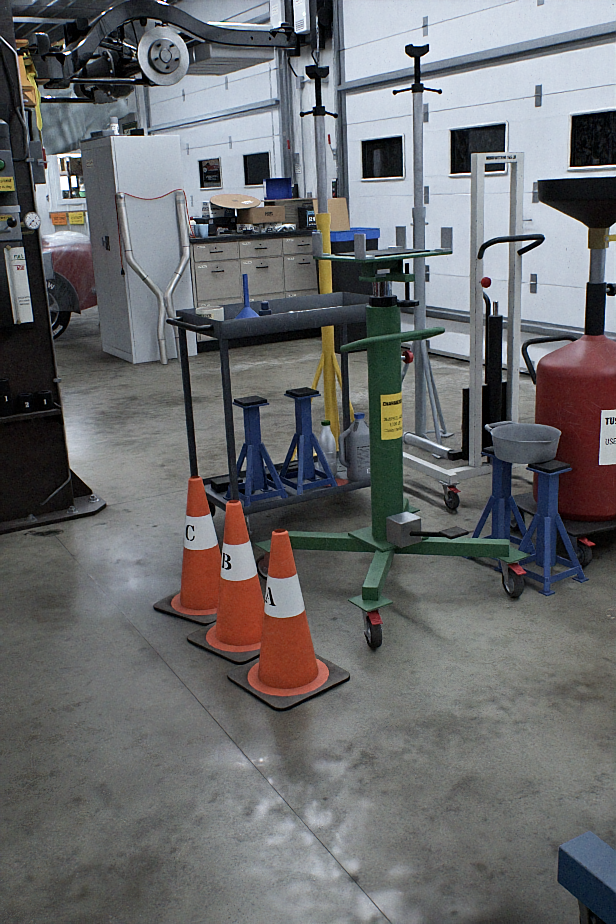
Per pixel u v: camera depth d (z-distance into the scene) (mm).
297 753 2275
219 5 9635
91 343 8793
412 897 1799
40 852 1971
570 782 2117
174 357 7798
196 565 3023
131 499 4232
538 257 6155
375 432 2989
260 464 3660
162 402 6168
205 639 2851
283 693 2523
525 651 2712
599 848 1638
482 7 6184
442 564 3354
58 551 3650
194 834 2005
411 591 3145
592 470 3249
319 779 2171
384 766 2208
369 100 7511
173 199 7470
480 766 2191
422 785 2132
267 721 2418
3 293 3541
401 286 7597
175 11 5074
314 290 8322
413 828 1991
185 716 2459
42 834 2027
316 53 8131
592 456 3235
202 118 10253
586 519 3322
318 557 3470
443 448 4022
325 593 3161
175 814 2072
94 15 12065
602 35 5361
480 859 1891
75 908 1811
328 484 3853
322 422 3919
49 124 8400
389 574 3290
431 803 2069
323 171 4213
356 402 5908
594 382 3158
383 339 2763
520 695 2483
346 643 2809
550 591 3081
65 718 2476
